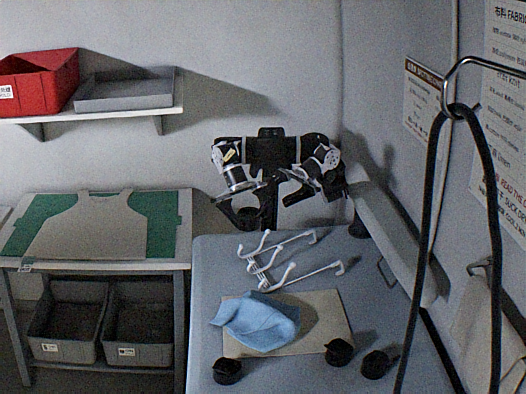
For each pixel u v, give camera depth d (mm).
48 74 1787
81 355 2038
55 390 2079
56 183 2423
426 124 1077
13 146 2431
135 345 1934
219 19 1979
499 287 393
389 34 1316
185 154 2191
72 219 2110
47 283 2468
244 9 1936
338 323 1062
